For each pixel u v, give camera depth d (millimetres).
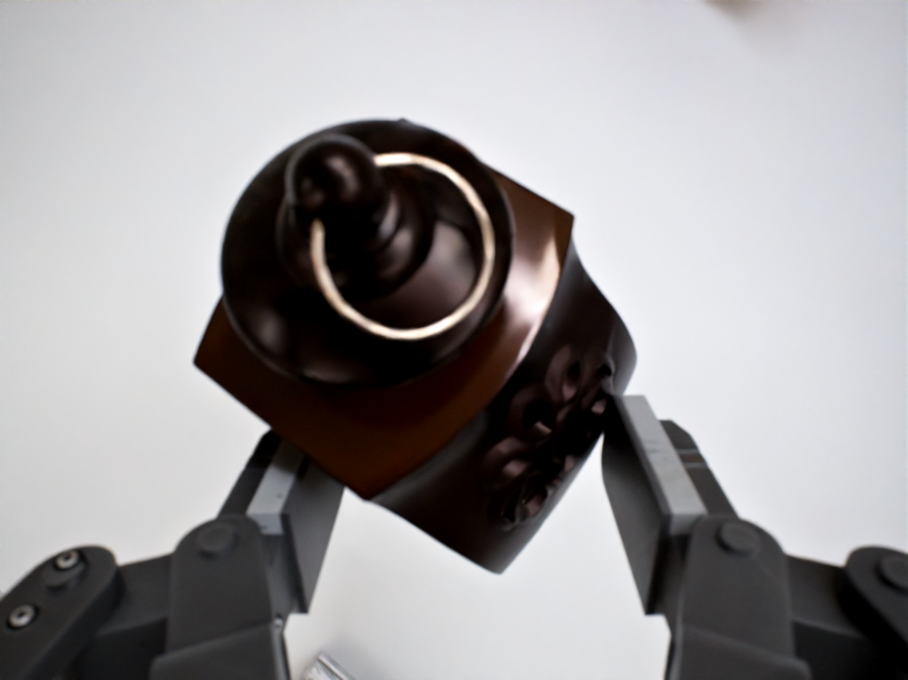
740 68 359
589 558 360
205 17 367
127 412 368
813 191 357
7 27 370
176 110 367
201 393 366
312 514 99
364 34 364
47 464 369
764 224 358
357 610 364
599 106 361
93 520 368
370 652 364
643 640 359
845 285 357
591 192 361
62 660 67
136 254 368
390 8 364
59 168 369
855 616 71
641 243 360
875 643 69
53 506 369
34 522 369
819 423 357
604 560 360
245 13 366
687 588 71
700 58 359
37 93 370
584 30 361
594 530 360
